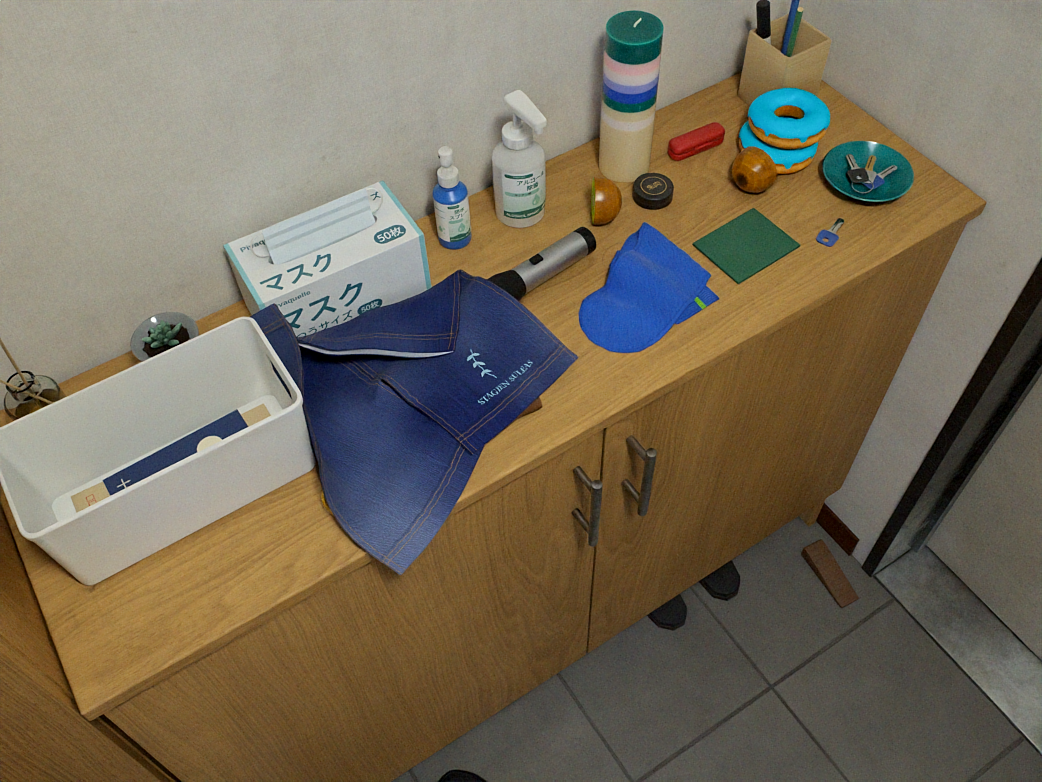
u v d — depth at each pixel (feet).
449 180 3.576
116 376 3.007
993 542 5.556
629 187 4.022
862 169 3.969
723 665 5.722
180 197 3.273
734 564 6.097
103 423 3.101
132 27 2.788
